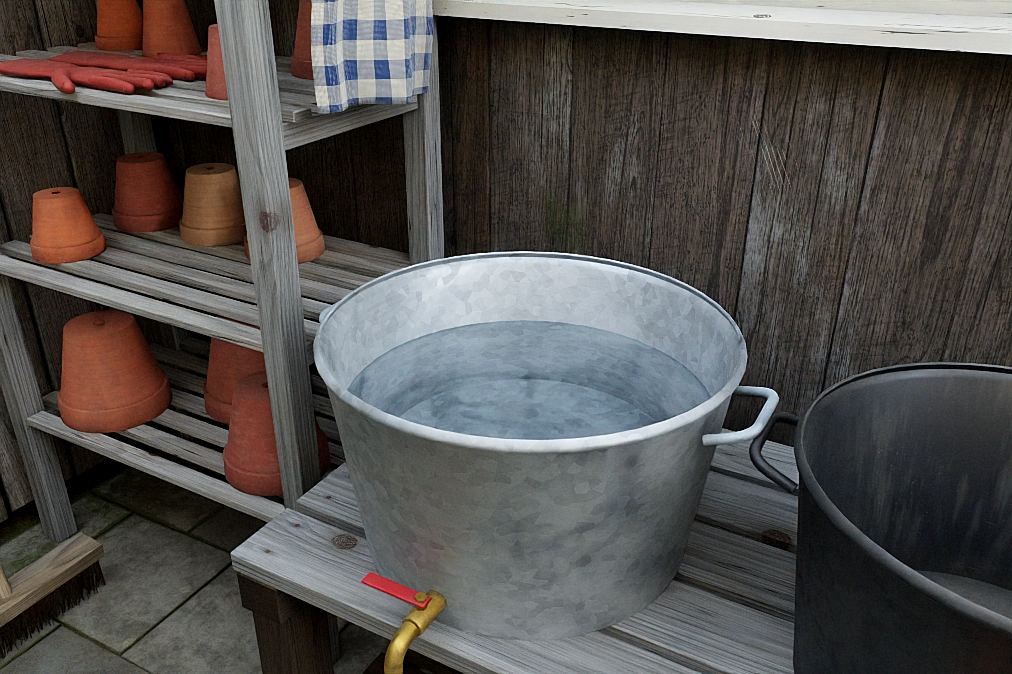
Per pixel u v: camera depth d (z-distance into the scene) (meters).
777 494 1.215
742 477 1.262
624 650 0.958
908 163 1.127
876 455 0.994
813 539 0.793
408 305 1.202
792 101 1.166
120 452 1.544
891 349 1.233
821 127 1.161
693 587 1.047
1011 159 1.070
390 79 1.158
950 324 1.184
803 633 0.864
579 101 1.315
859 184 1.166
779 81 1.164
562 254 1.243
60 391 1.647
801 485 0.823
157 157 1.642
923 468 1.013
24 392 1.633
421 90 1.271
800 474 0.793
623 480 0.857
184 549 1.762
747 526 1.151
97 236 1.533
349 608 1.019
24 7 1.581
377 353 1.169
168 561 1.730
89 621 1.586
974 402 0.981
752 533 1.145
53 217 1.473
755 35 1.109
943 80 1.072
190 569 1.709
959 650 0.662
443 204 1.516
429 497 0.881
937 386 0.978
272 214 1.118
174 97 1.204
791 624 0.995
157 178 1.627
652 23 1.166
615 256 1.389
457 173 1.474
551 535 0.878
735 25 1.116
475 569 0.917
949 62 1.062
